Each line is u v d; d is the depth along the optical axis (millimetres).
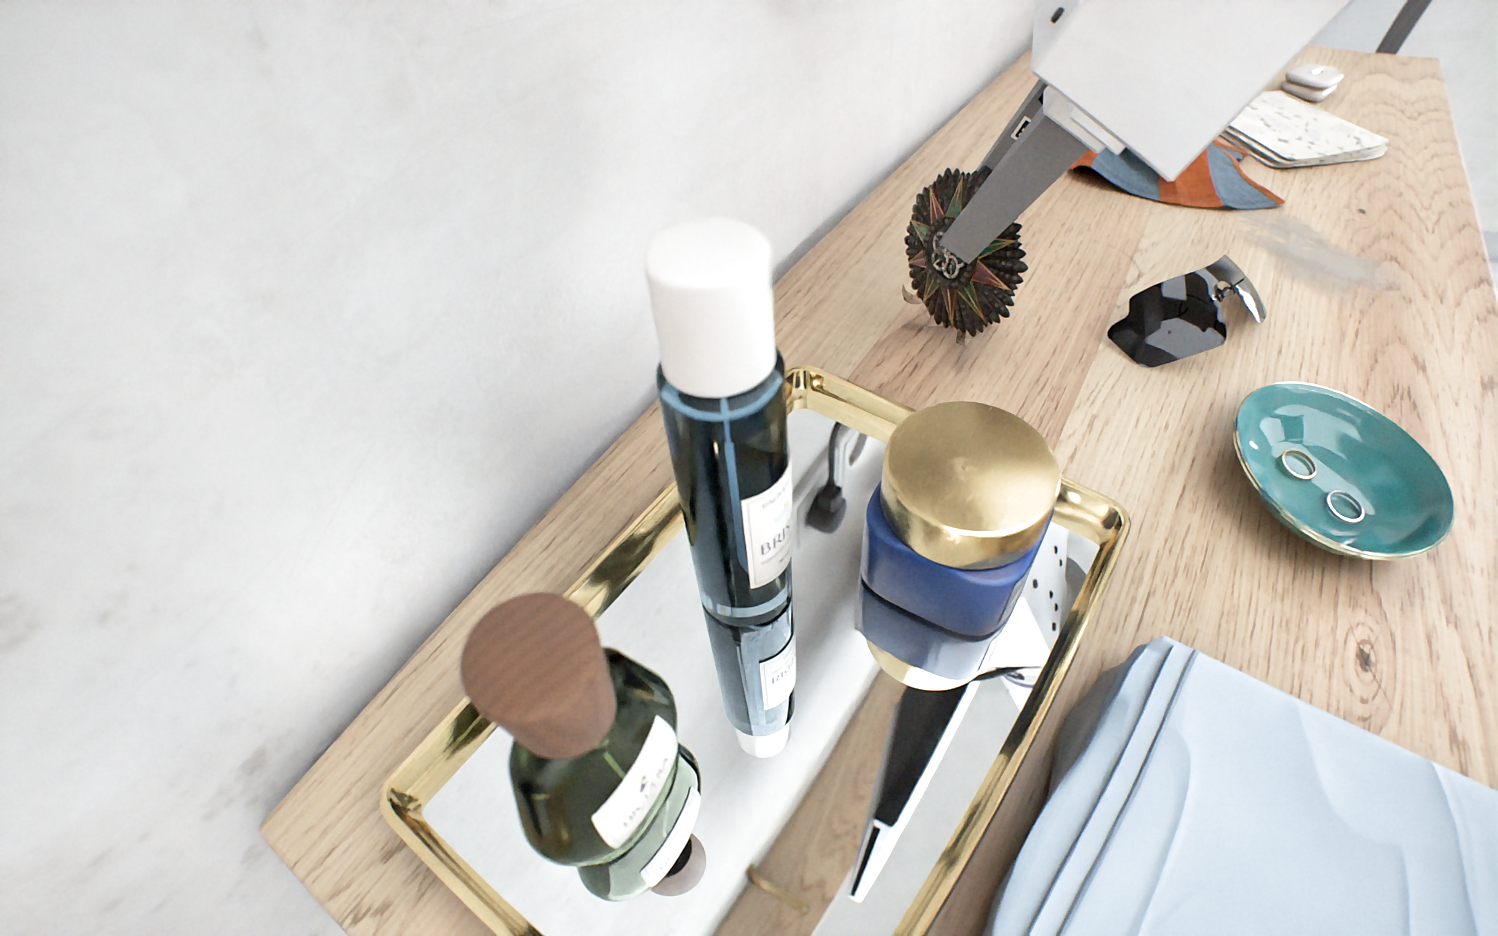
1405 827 184
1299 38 179
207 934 247
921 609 266
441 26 202
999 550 232
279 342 201
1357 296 411
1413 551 258
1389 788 192
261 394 201
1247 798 195
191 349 177
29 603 161
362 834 236
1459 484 306
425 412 264
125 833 204
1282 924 172
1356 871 178
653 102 302
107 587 176
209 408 188
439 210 234
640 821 210
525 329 294
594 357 340
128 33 138
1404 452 300
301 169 185
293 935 290
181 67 148
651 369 385
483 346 278
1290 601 274
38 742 174
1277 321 396
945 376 374
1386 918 170
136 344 163
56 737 177
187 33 147
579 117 270
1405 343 379
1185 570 289
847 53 425
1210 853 186
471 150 234
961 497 236
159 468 180
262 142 172
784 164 416
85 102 137
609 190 303
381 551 269
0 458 146
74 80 134
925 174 520
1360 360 370
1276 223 472
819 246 459
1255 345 382
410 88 203
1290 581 280
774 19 348
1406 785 192
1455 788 190
